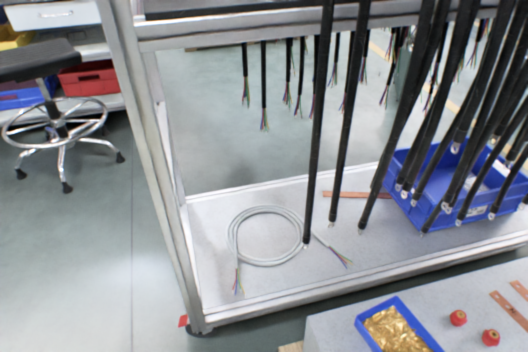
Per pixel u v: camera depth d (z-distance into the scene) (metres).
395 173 1.314
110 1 0.466
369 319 0.836
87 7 1.697
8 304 1.245
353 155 1.867
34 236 1.475
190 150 1.911
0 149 1.938
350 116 0.634
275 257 1.162
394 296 0.856
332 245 1.209
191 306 0.941
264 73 1.171
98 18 1.738
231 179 1.733
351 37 1.217
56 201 1.630
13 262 1.378
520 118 0.678
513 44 0.553
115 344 1.138
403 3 0.561
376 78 2.539
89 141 1.766
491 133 0.669
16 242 1.452
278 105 2.259
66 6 1.672
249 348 1.126
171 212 0.714
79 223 1.528
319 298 1.090
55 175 1.768
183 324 1.094
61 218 1.550
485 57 0.528
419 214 1.228
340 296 1.260
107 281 1.312
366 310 0.829
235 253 1.158
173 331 1.170
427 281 1.300
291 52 1.221
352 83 0.593
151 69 1.021
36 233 1.487
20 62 1.442
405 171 0.749
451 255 1.172
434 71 1.367
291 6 0.525
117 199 1.636
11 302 1.251
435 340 0.774
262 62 1.146
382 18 0.568
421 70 0.545
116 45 0.492
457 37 0.504
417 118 2.136
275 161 1.834
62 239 1.462
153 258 1.389
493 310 0.868
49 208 1.597
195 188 1.687
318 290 1.081
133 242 1.448
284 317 1.203
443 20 0.492
